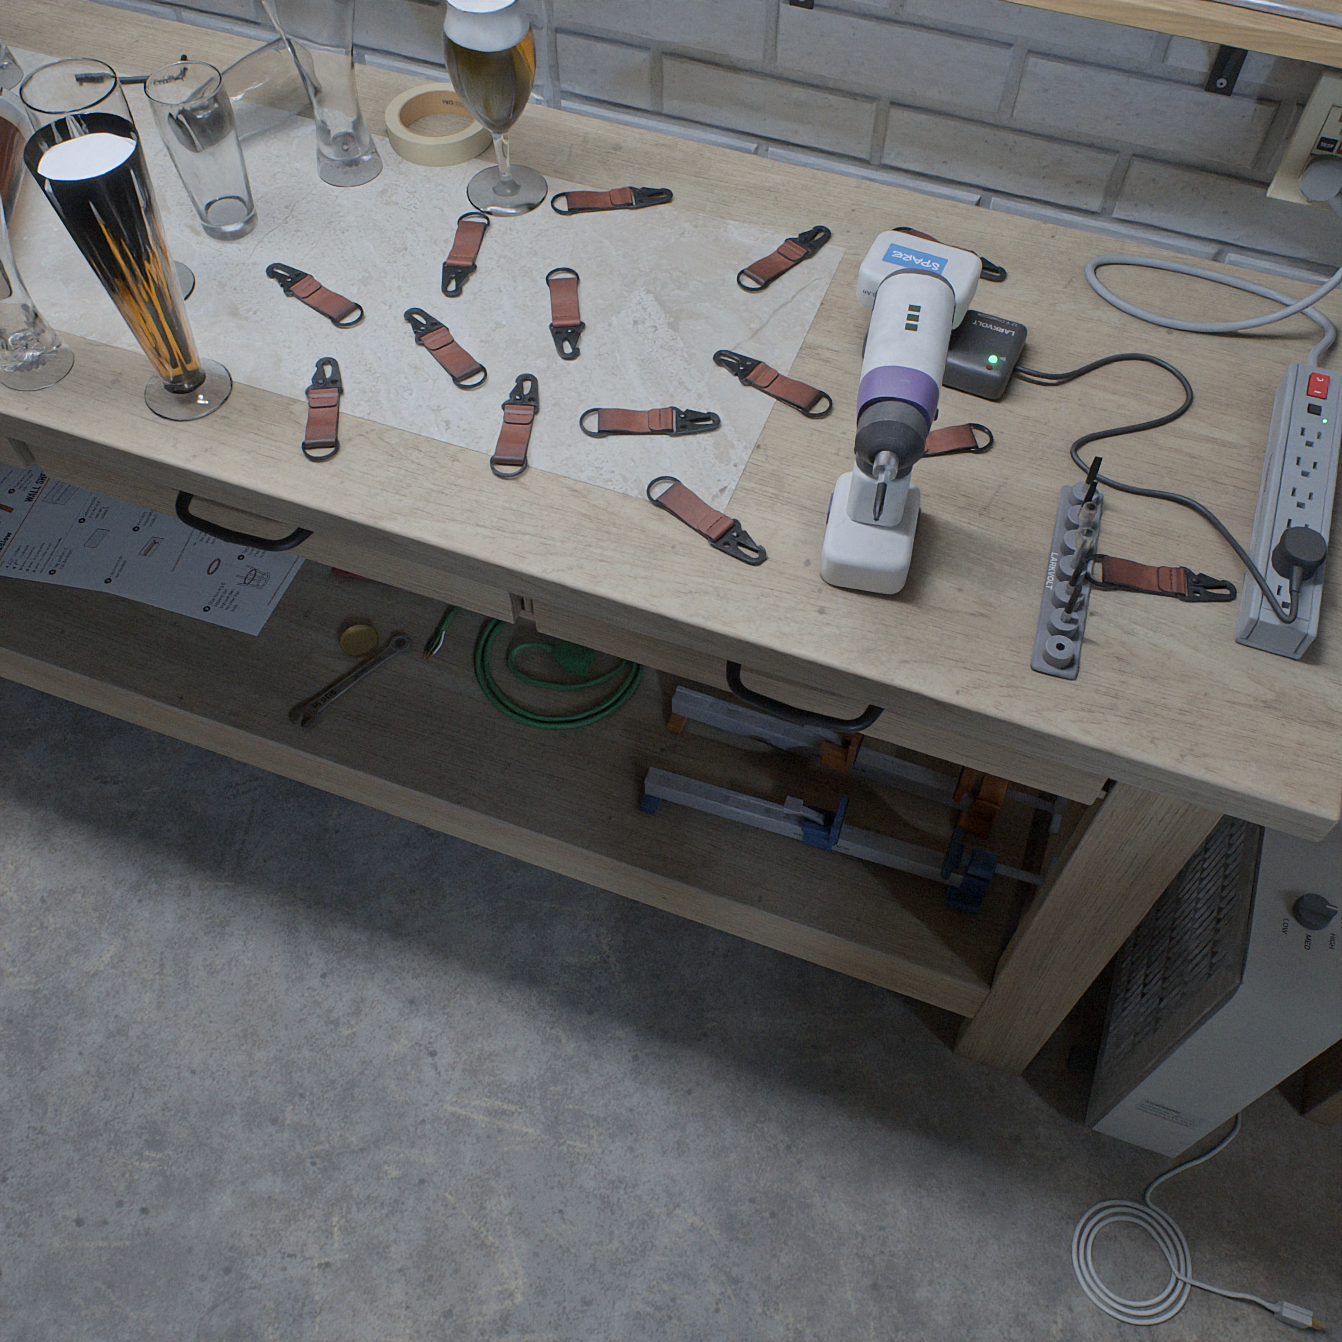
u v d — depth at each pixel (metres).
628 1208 1.569
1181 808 1.052
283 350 1.117
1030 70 1.134
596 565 0.990
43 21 1.398
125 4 1.436
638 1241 1.549
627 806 1.598
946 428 1.063
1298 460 1.015
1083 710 0.920
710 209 1.228
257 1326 1.496
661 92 1.289
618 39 1.259
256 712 1.670
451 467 1.044
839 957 1.553
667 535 1.007
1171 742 0.906
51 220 1.212
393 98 1.324
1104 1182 1.589
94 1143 1.607
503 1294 1.516
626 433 1.062
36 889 1.795
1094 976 1.351
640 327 1.136
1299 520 0.976
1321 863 1.228
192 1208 1.566
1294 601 0.914
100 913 1.776
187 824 1.852
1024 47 1.125
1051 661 0.931
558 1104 1.637
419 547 1.013
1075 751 0.918
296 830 1.848
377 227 1.209
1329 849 1.236
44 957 1.741
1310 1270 1.535
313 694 1.686
